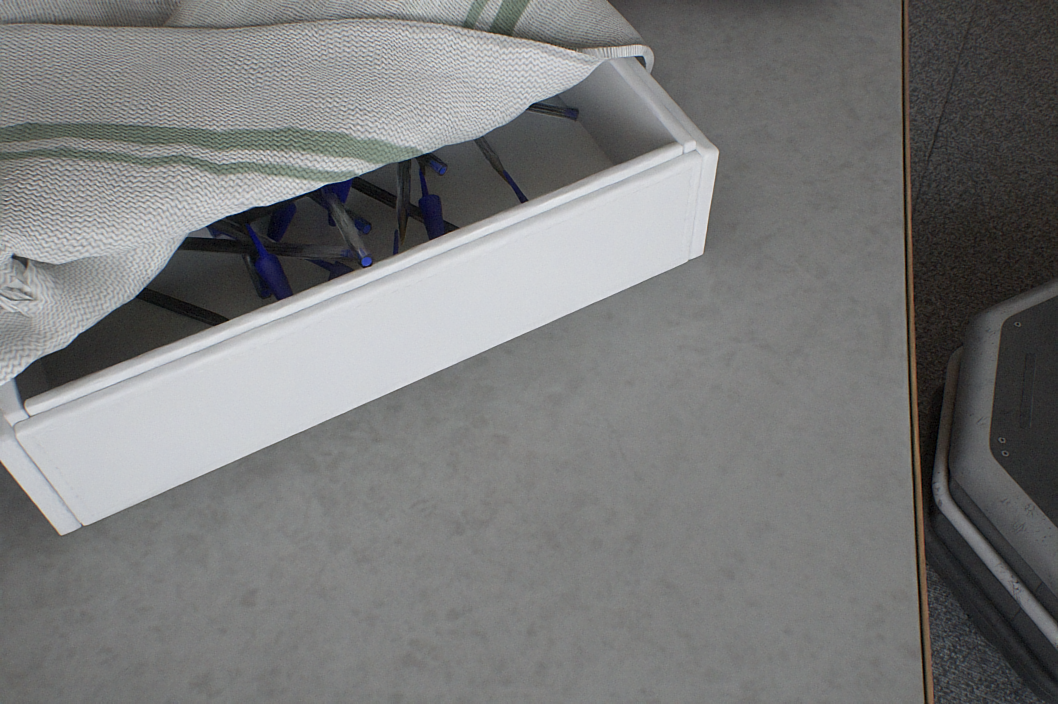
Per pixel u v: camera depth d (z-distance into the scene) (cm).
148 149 37.8
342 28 42.3
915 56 190.9
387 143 40.8
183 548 38.2
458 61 43.0
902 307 43.9
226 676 35.5
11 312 35.7
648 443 40.3
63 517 37.8
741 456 39.9
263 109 39.9
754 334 43.2
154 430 36.9
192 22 42.7
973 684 126.0
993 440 114.7
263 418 39.2
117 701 35.1
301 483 39.6
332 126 39.9
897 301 44.1
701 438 40.4
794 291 44.5
